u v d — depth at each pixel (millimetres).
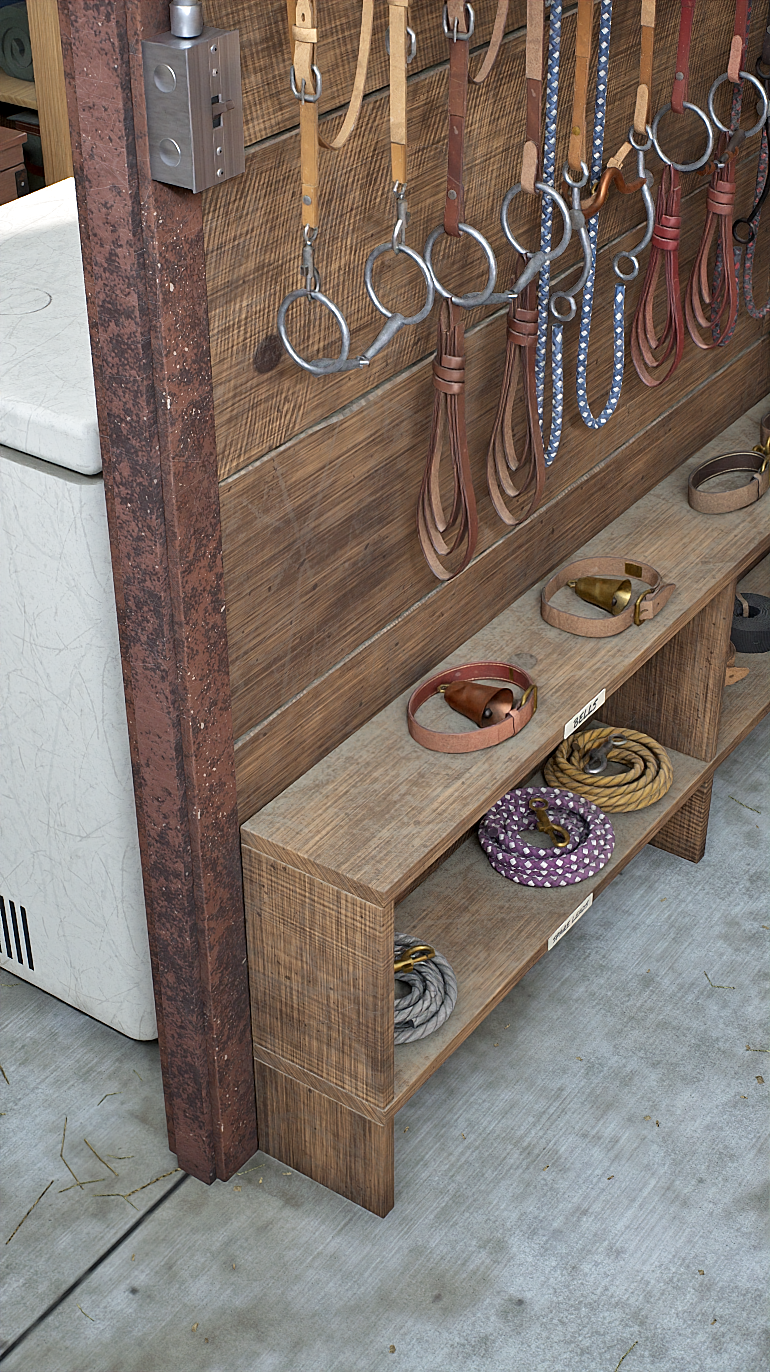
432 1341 1941
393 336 1668
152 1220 2071
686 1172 2124
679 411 2460
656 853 2587
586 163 2036
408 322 1673
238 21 1494
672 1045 2287
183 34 1403
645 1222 2066
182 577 1669
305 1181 2115
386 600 1988
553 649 2150
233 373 1637
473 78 1798
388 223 1759
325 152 1642
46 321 1975
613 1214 2076
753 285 2531
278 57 1549
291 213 1631
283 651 1853
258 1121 2124
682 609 2220
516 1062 2265
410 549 1995
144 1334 1949
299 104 1505
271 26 1529
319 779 1951
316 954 1913
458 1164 2135
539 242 2008
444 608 2100
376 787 1939
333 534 1859
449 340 1761
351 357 1782
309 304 1697
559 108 1950
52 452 1815
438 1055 2042
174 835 1832
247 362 1649
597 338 2195
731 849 2594
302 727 1931
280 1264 2022
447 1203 2089
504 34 1839
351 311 1756
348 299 1746
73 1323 1960
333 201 1676
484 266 1929
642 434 2388
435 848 1866
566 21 1905
